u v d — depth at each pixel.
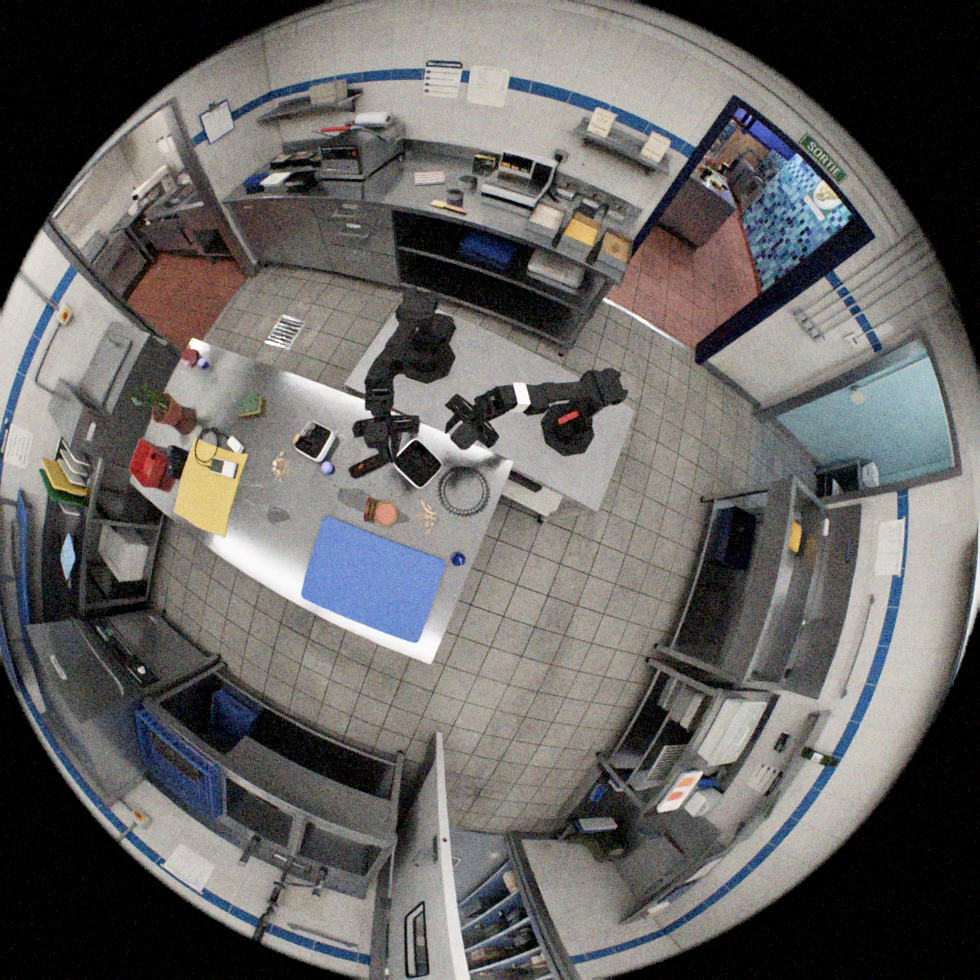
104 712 0.420
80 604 0.720
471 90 0.821
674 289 2.480
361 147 1.011
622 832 1.415
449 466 1.083
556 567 1.986
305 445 1.008
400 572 1.005
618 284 1.319
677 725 1.442
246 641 1.678
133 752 0.513
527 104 0.867
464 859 1.529
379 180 1.260
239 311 1.971
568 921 0.545
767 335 1.642
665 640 2.000
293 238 1.607
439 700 1.787
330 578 0.975
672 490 2.154
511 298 2.004
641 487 2.125
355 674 1.751
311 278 2.075
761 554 1.386
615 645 1.957
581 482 1.282
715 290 2.596
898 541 0.670
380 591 0.989
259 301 2.002
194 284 1.951
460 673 1.830
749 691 1.202
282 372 1.059
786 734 0.883
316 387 1.067
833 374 1.386
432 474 1.056
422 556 1.020
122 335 0.872
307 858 0.704
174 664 1.160
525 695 1.849
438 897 0.450
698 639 1.824
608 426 1.331
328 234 1.545
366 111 0.993
